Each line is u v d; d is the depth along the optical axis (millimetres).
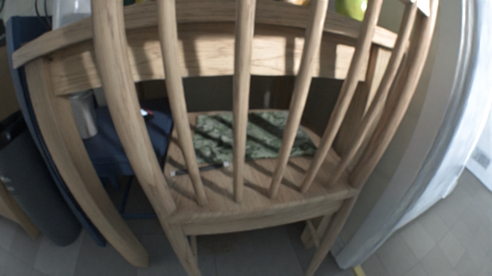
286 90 814
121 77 128
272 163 377
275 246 643
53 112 203
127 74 133
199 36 237
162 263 531
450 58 194
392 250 564
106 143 396
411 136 325
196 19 193
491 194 636
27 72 148
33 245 334
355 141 247
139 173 189
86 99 370
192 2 180
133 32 208
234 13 198
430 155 275
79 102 352
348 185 323
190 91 816
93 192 314
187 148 191
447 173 547
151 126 486
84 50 194
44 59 161
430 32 142
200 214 260
